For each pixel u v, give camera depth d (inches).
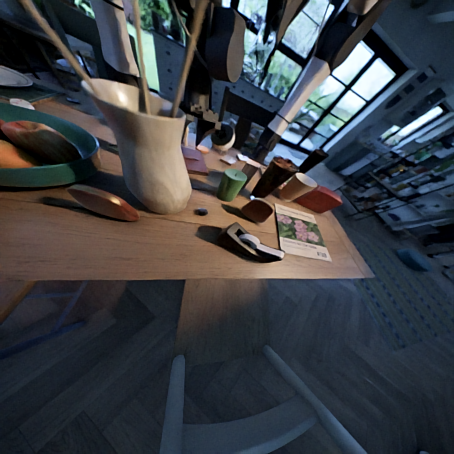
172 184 7.77
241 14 75.21
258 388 26.87
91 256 7.77
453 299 76.82
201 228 11.63
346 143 142.01
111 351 23.21
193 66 9.00
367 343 41.23
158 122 4.68
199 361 14.42
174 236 10.31
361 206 88.46
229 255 11.01
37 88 14.85
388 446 28.55
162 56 81.41
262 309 19.96
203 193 14.44
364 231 89.65
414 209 103.31
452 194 84.56
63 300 24.76
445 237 126.48
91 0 9.36
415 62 87.96
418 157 128.90
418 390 38.05
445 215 90.09
